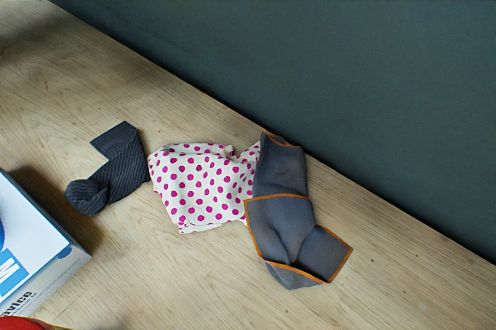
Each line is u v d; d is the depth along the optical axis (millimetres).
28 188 435
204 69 603
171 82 610
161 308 342
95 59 649
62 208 417
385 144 426
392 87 361
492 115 308
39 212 344
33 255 312
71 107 549
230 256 384
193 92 592
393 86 359
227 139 515
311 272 374
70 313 334
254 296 355
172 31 588
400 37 317
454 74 306
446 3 272
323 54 394
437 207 440
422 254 398
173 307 343
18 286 293
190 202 421
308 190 455
